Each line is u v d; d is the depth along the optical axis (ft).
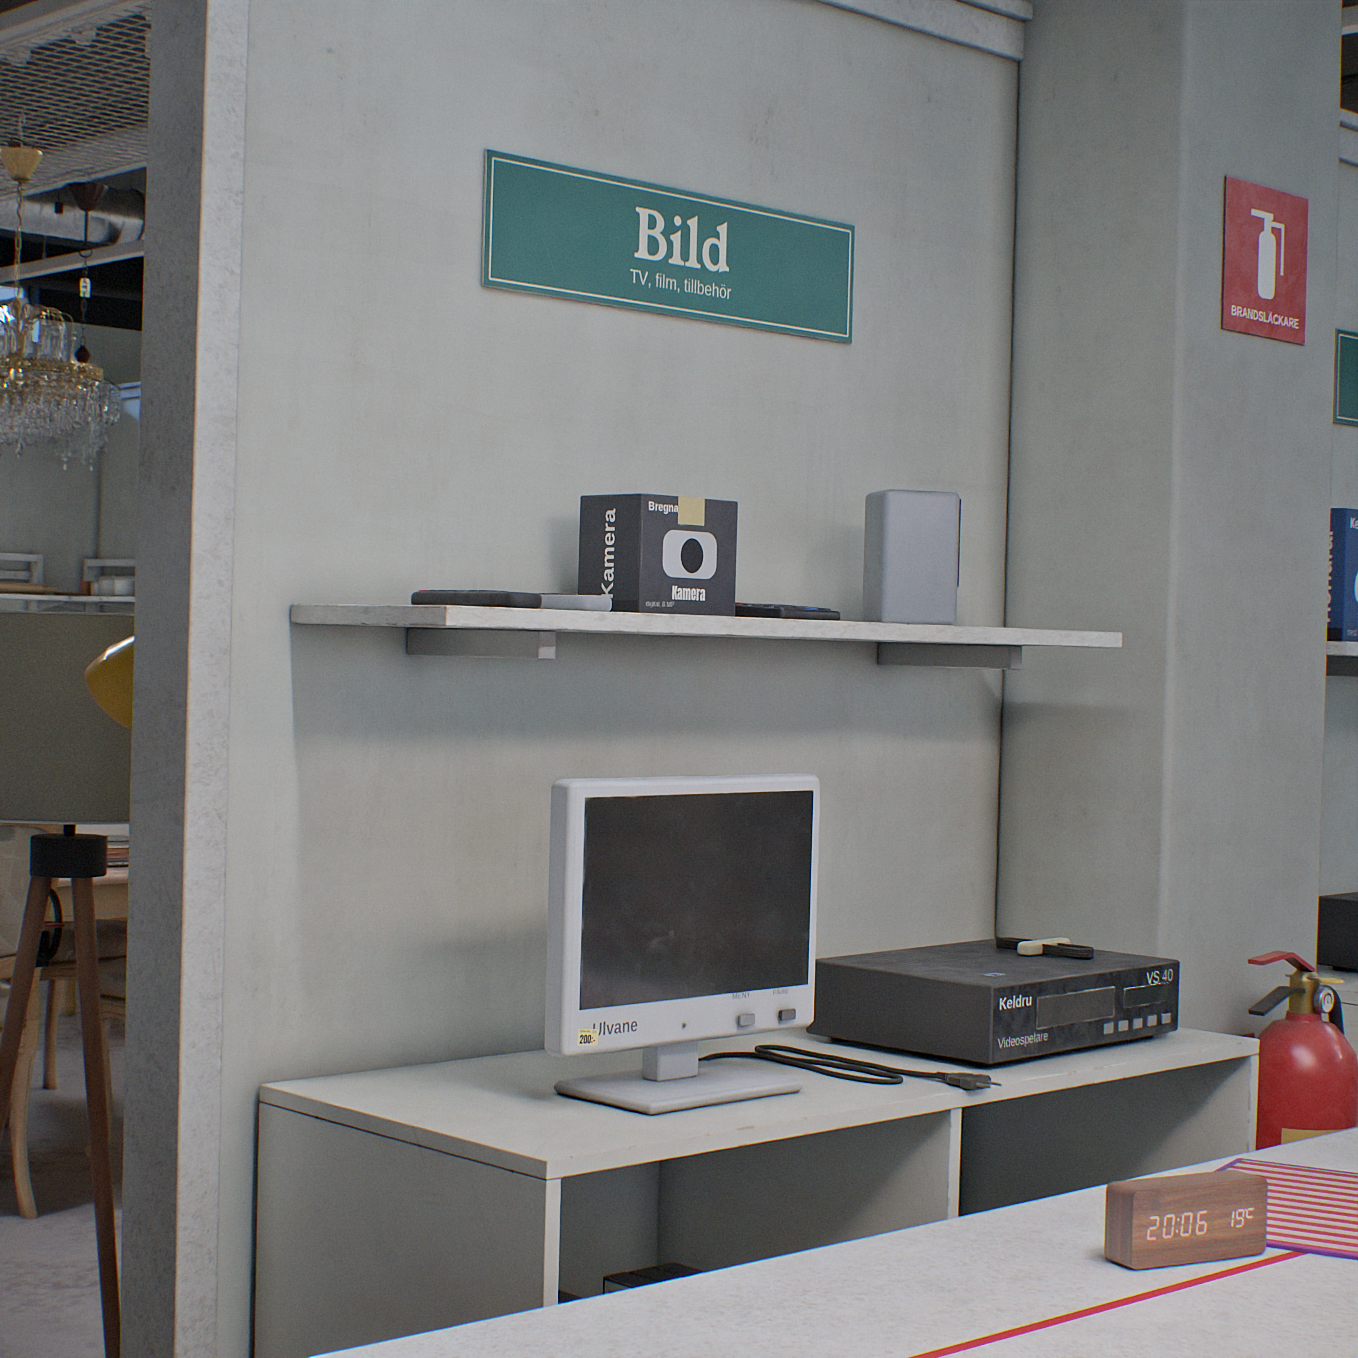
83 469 43.152
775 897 8.281
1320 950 11.778
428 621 7.577
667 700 9.357
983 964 9.265
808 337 9.841
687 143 9.349
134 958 8.075
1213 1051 9.352
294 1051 8.192
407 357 8.443
